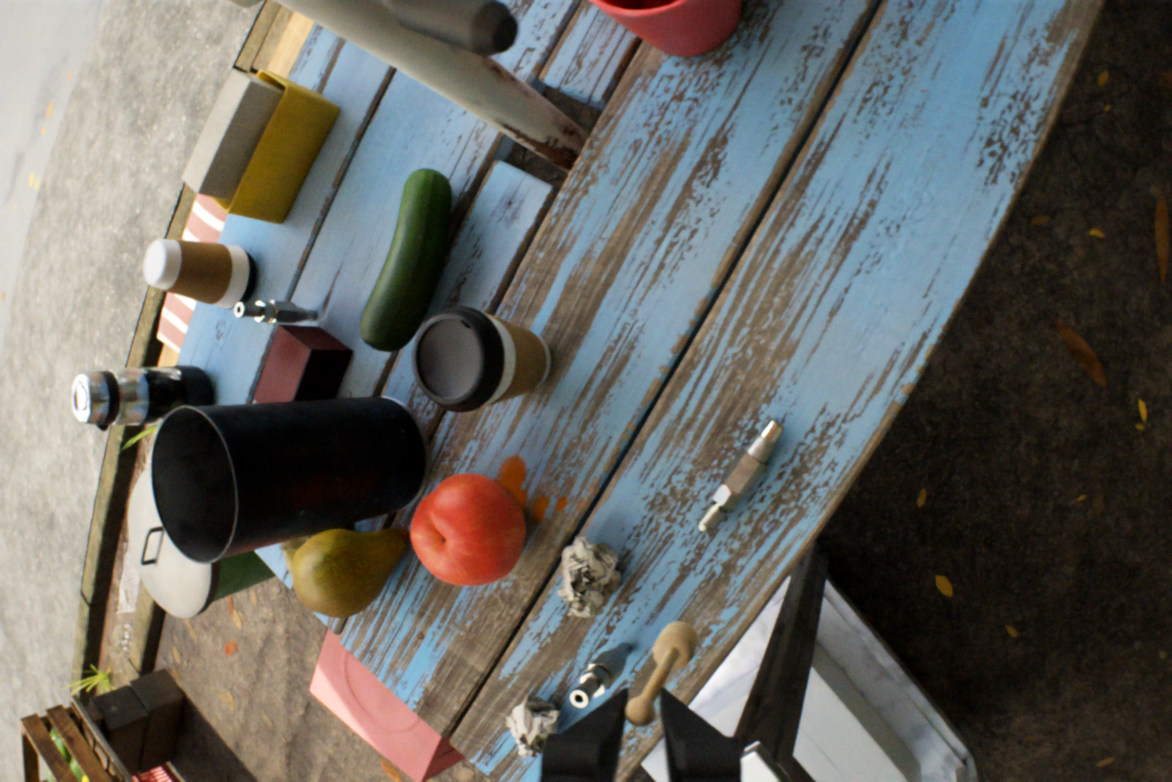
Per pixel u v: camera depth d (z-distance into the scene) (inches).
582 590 17.81
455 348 15.86
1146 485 33.91
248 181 21.21
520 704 20.44
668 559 18.27
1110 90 33.28
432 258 19.71
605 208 18.59
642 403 18.41
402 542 21.38
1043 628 36.95
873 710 36.11
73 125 78.86
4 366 90.87
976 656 38.89
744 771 17.84
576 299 19.07
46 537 85.34
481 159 20.18
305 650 63.70
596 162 18.64
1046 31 13.31
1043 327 36.67
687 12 14.08
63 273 79.18
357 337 22.44
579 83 18.74
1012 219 37.09
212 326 25.85
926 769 35.02
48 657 89.83
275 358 21.45
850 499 42.36
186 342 26.70
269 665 66.42
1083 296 35.40
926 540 40.32
